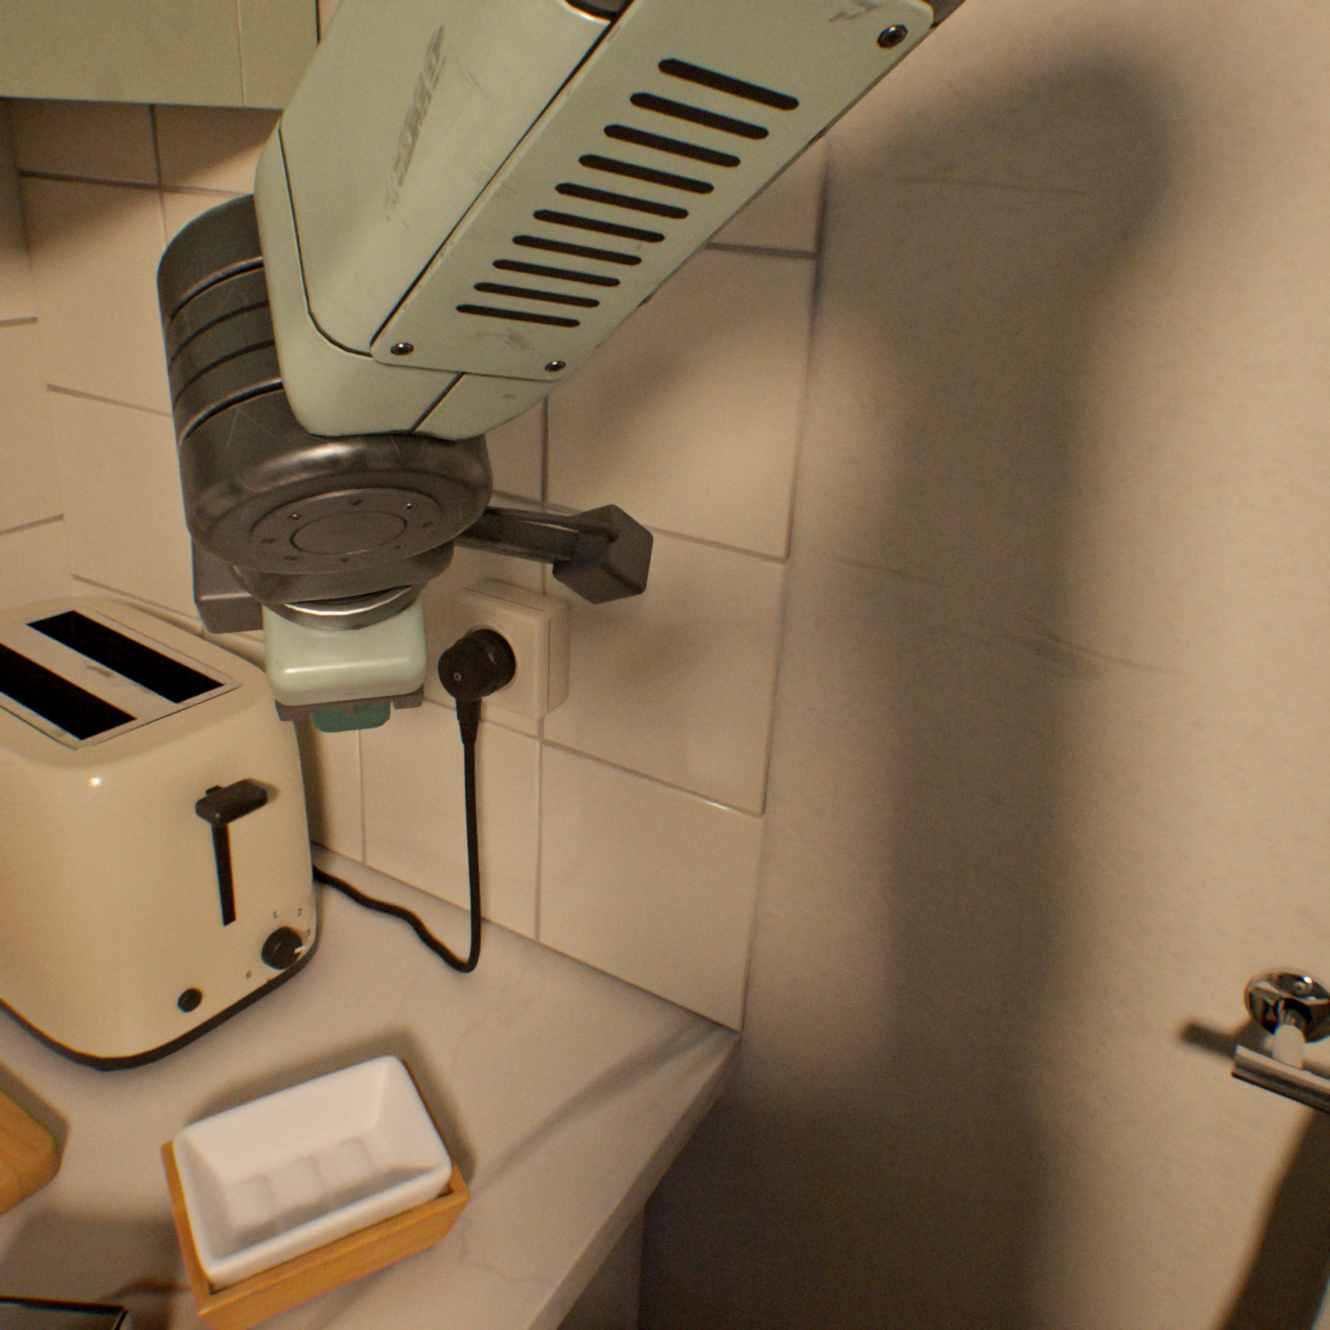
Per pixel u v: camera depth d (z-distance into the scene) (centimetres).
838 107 17.8
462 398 24.1
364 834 84.2
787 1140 72.3
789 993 68.9
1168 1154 59.3
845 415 56.9
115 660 76.7
